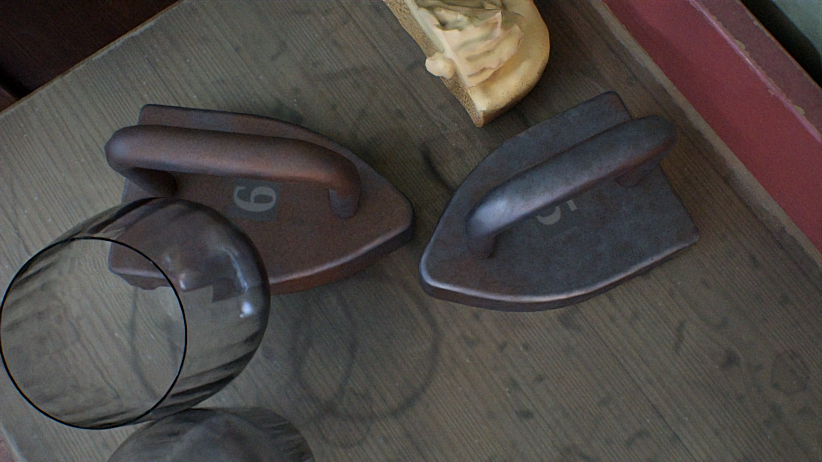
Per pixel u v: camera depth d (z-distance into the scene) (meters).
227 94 0.463
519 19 0.424
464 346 0.425
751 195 0.446
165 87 0.464
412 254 0.438
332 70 0.466
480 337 0.426
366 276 0.435
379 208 0.407
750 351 0.424
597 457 0.410
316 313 0.429
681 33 0.425
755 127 0.418
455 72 0.430
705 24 0.402
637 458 0.410
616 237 0.403
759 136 0.420
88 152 0.454
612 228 0.404
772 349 0.424
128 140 0.341
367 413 0.416
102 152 0.454
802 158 0.400
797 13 0.410
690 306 0.430
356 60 0.468
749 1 0.436
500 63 0.420
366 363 0.423
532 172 0.336
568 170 0.334
